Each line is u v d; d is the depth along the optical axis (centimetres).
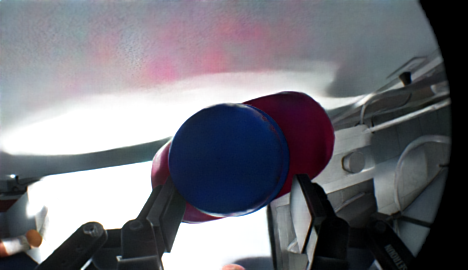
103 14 13.2
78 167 113.8
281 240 45.8
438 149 104.7
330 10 15.4
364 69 31.0
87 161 92.0
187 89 30.5
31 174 124.8
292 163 11.2
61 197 55.5
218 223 47.6
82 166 111.1
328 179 46.5
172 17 15.3
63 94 23.8
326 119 12.1
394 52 24.0
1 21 9.6
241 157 7.5
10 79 16.7
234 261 45.3
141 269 5.3
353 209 38.9
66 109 28.6
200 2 14.0
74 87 22.8
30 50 14.0
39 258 54.0
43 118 29.8
